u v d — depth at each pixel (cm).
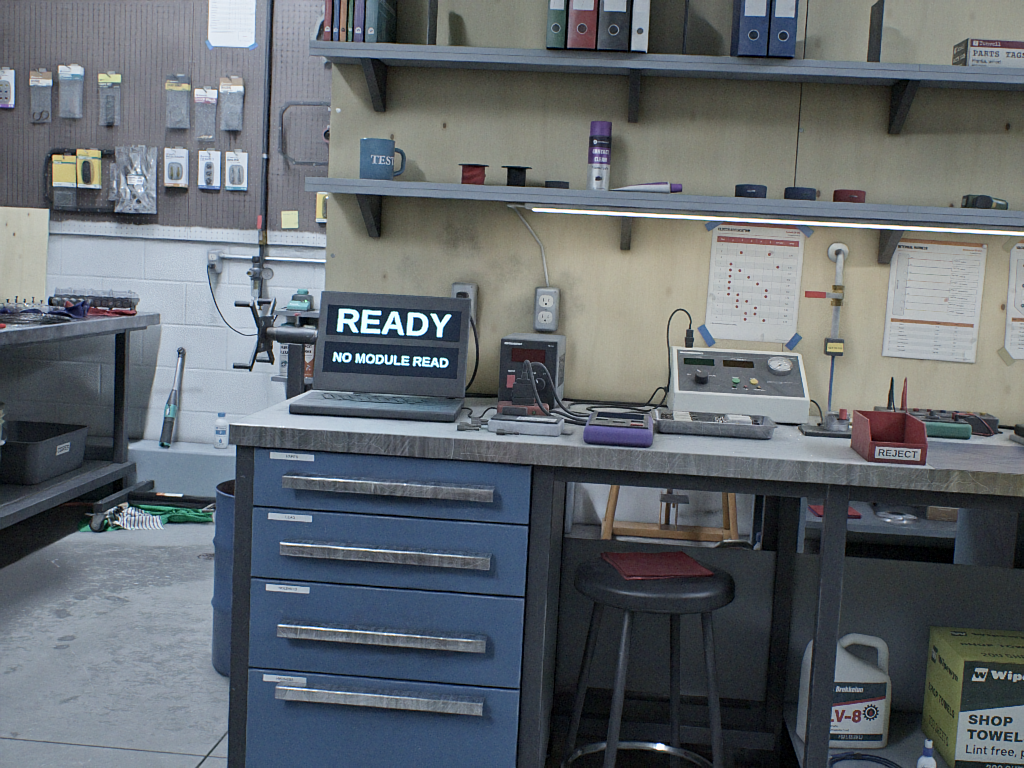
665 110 297.0
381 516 239.8
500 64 290.5
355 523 240.2
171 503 537.5
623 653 241.9
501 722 241.6
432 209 304.3
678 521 579.7
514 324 305.3
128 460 574.3
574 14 270.8
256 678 245.1
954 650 270.9
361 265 307.2
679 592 237.7
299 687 241.5
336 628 239.6
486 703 241.5
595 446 233.9
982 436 278.2
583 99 298.5
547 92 299.1
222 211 582.3
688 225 299.2
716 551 302.9
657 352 302.8
